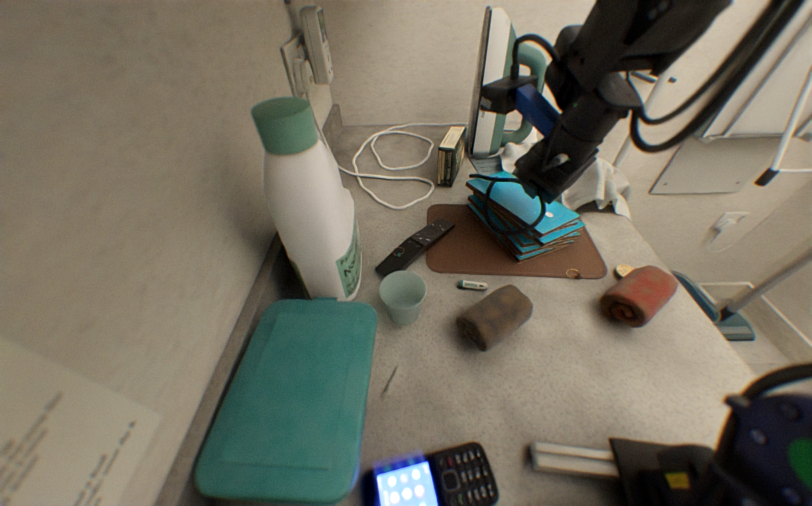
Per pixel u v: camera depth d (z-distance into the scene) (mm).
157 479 243
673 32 238
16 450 155
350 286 413
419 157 732
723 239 1208
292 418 264
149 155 240
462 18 696
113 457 205
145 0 238
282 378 289
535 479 290
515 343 388
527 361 371
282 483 233
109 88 208
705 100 825
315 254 348
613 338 390
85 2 194
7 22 156
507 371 363
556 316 415
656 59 287
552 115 378
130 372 221
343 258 371
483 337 344
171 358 259
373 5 679
